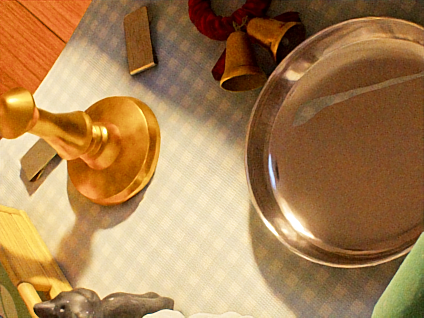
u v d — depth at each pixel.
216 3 0.727
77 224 0.754
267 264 0.649
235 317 0.641
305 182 0.644
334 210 0.627
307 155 0.647
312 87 0.657
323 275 0.624
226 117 0.694
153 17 0.758
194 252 0.685
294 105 0.661
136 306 0.644
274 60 0.653
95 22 0.795
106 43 0.780
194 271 0.682
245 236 0.664
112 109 0.738
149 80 0.745
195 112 0.713
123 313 0.637
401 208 0.601
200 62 0.722
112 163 0.723
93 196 0.731
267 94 0.654
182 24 0.741
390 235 0.601
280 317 0.634
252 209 0.666
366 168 0.620
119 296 0.643
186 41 0.734
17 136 0.648
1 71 1.646
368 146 0.622
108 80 0.771
